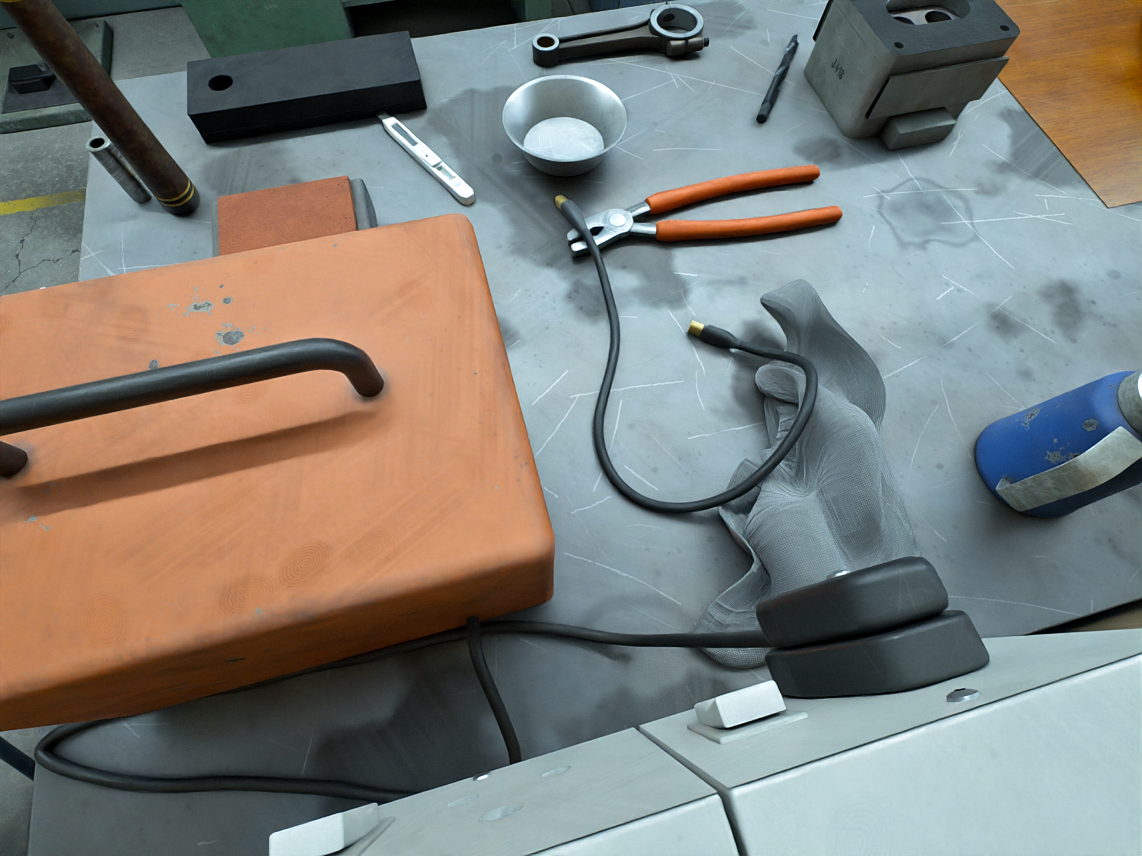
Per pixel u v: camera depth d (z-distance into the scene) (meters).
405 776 0.323
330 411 0.227
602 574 0.371
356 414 0.227
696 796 0.092
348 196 0.427
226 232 0.411
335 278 0.253
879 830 0.089
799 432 0.355
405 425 0.225
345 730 0.331
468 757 0.327
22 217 1.619
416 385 0.233
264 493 0.213
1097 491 0.347
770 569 0.339
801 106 0.555
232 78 0.509
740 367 0.435
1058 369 0.441
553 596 0.364
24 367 0.232
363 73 0.516
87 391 0.189
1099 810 0.091
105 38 1.884
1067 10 0.626
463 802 0.148
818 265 0.477
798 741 0.108
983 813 0.091
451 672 0.345
